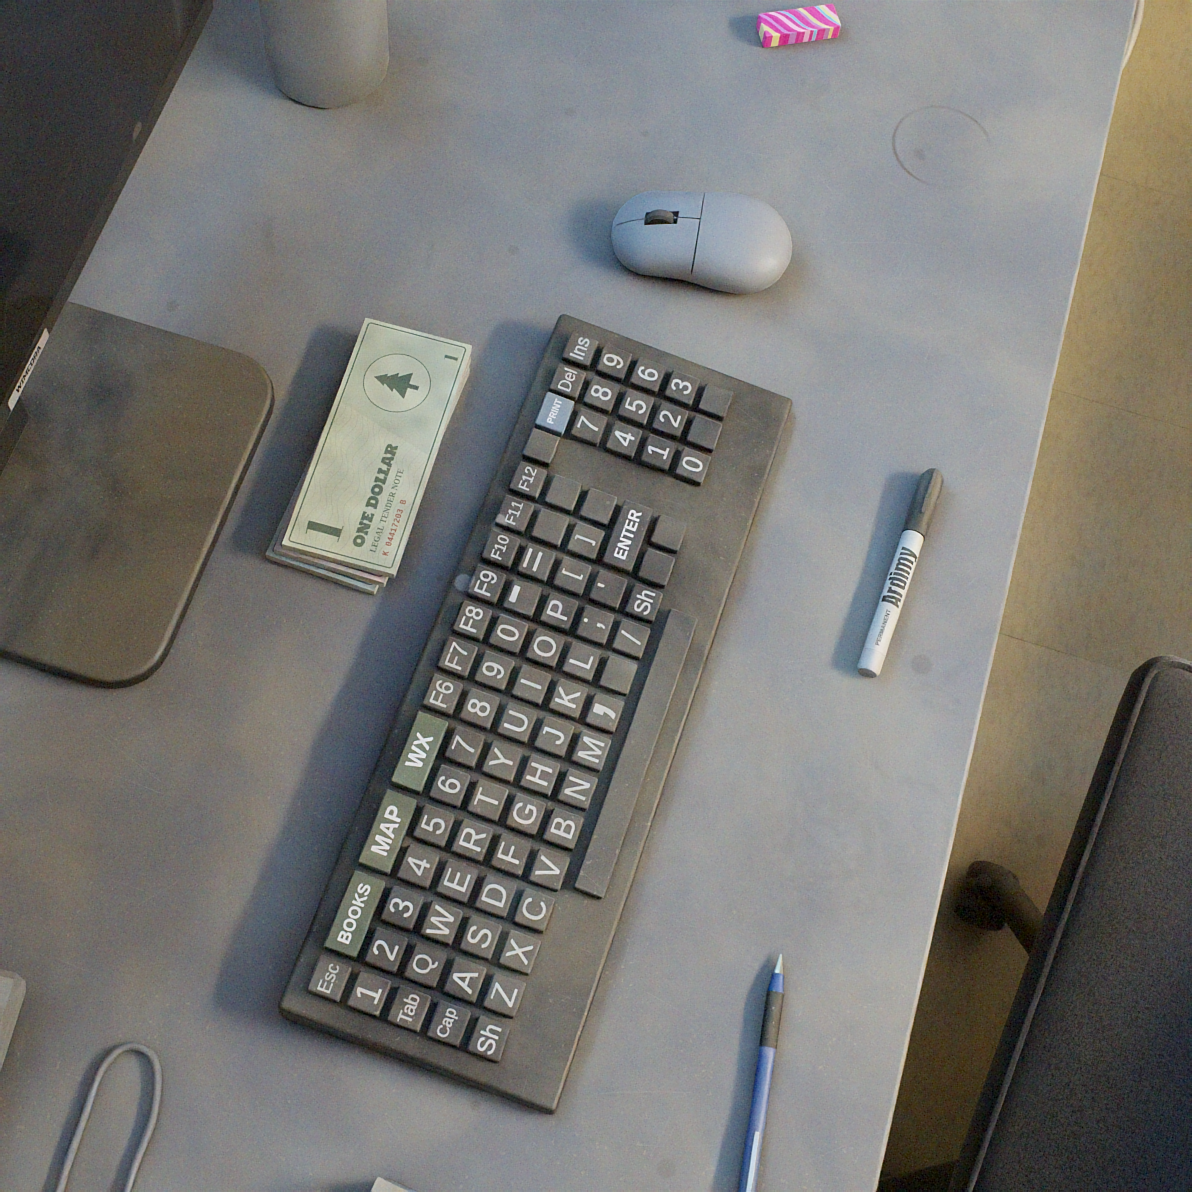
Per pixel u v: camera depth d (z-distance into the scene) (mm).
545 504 1040
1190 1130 1210
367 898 934
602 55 1205
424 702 980
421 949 929
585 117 1183
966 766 1016
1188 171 2134
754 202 1121
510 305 1121
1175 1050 1233
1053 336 1138
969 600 1058
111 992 934
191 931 950
